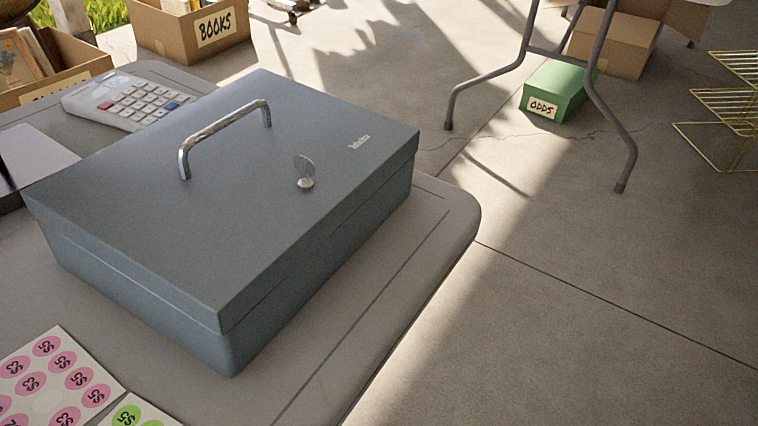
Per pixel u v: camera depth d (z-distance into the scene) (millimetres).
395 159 555
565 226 1725
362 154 541
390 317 503
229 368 436
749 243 1714
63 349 460
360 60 2534
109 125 710
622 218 1770
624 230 1726
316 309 505
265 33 2692
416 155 1977
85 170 497
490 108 2263
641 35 2288
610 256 1634
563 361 1345
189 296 396
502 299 1481
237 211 466
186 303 405
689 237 1719
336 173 515
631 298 1513
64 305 495
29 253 540
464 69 2522
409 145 573
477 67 2544
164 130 553
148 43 2449
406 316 510
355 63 2508
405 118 2168
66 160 616
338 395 442
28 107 734
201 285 403
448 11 3048
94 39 2372
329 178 509
